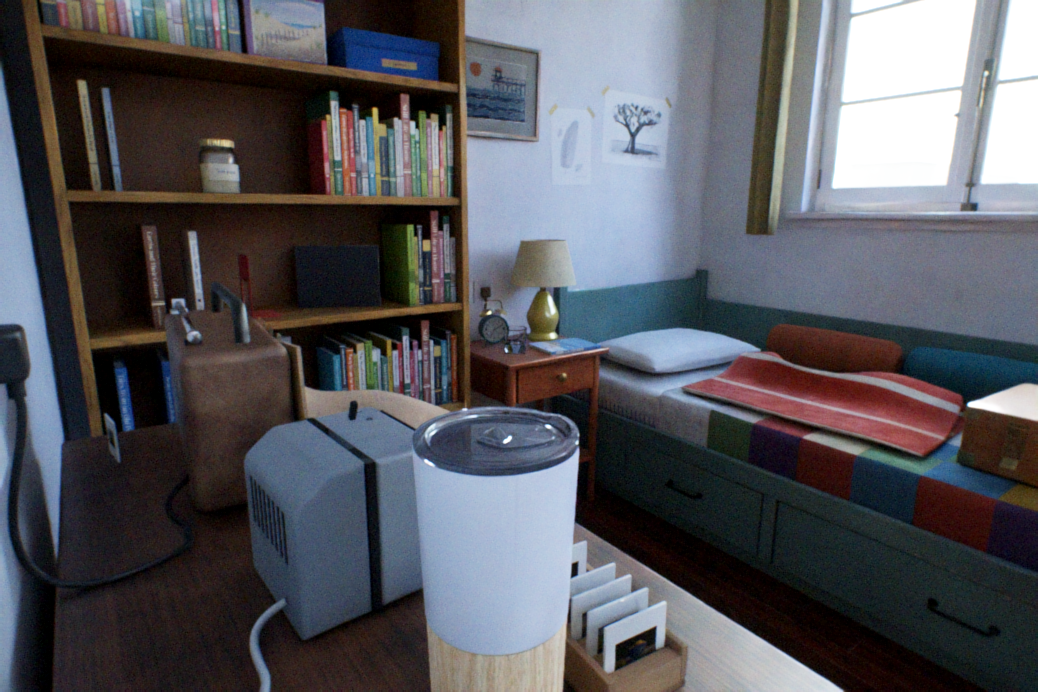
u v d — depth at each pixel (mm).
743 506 1853
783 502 1747
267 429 615
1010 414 1426
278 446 480
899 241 2287
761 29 2624
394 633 444
